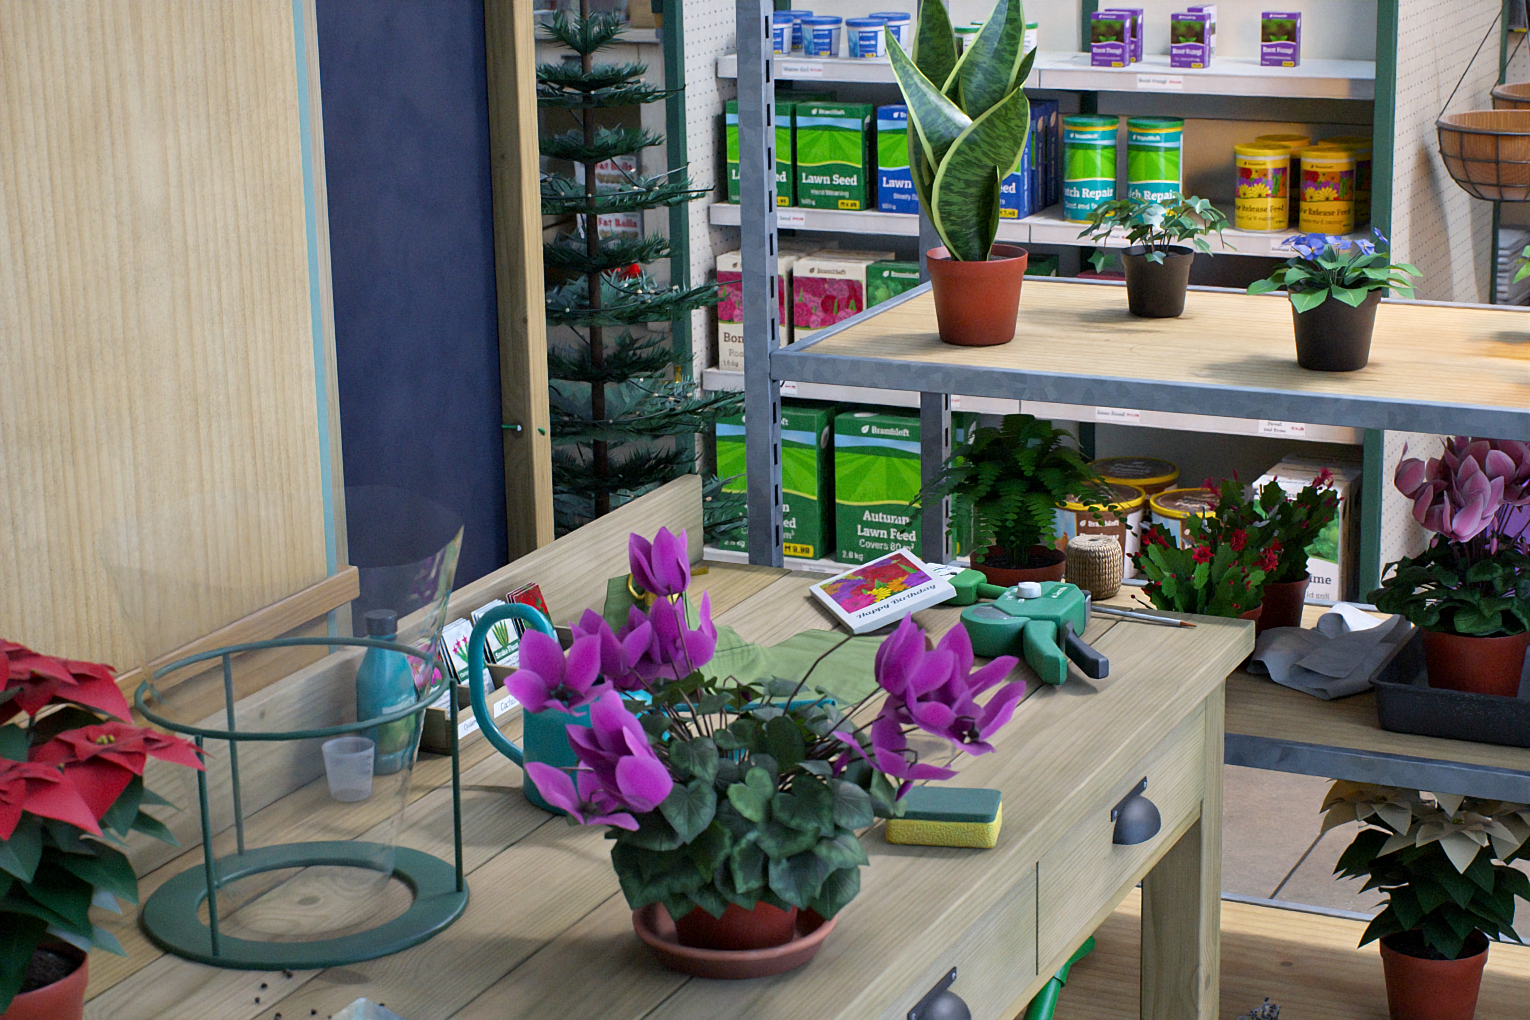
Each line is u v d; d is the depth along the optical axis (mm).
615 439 4019
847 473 5746
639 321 4003
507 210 3666
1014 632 3065
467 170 3616
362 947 2373
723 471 5864
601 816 2220
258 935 2416
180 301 2922
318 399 3156
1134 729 2857
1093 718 2891
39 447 2749
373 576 3509
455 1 3555
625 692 2435
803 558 5833
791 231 6128
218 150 2956
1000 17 3478
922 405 4010
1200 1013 3229
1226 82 5381
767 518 3542
